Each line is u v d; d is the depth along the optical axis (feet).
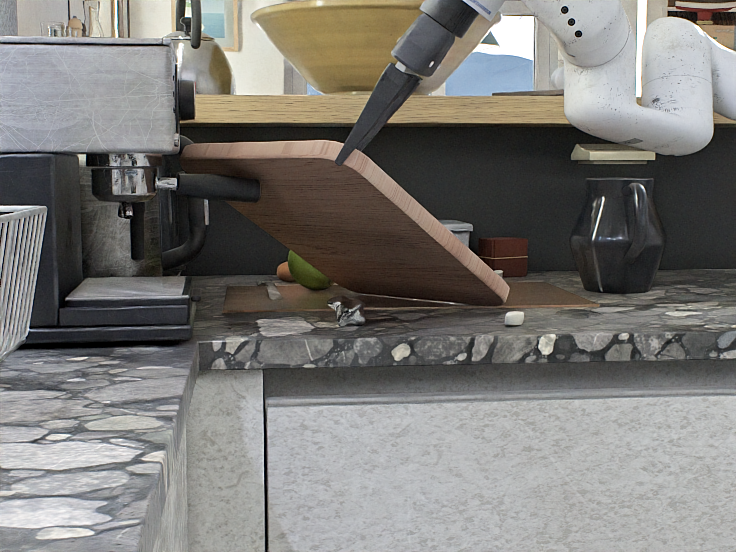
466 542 3.849
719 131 5.915
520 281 5.410
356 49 5.151
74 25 11.904
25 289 3.152
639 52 21.081
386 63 5.205
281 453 3.749
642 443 3.881
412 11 5.015
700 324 3.983
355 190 3.732
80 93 3.401
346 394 3.906
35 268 3.279
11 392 2.835
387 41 5.111
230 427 3.725
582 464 3.865
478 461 3.824
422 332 3.811
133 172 3.632
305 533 3.785
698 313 4.269
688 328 3.889
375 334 3.769
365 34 5.083
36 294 3.443
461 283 4.240
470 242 5.834
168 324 3.521
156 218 4.503
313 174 3.727
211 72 5.310
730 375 4.049
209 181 3.816
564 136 5.829
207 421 3.714
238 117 5.141
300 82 20.903
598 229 4.839
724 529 3.946
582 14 3.982
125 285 3.837
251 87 20.398
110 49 3.401
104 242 4.322
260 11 5.278
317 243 4.378
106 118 3.419
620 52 4.206
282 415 3.736
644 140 4.373
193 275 5.698
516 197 5.835
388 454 3.788
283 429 3.741
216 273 5.710
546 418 3.835
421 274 4.301
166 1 20.084
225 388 3.710
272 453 3.745
